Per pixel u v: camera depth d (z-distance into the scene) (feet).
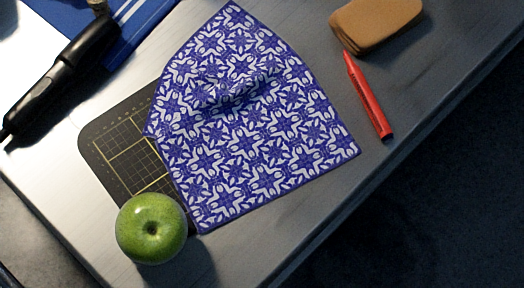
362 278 5.420
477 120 5.856
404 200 5.626
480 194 5.647
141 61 2.773
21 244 5.489
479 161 5.738
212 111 2.669
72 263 5.443
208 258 2.519
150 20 2.819
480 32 2.825
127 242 2.330
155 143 2.630
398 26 2.754
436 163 5.730
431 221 5.571
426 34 2.821
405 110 2.712
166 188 2.592
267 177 2.604
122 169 2.615
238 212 2.566
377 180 4.810
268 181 2.601
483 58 2.789
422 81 2.753
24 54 2.779
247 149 2.640
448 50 2.798
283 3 2.863
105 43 2.675
